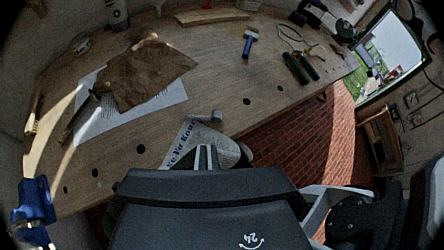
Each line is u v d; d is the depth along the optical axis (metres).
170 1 0.388
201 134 0.251
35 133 0.131
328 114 1.633
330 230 0.156
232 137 0.277
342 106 1.831
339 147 1.488
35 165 0.113
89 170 0.179
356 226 0.112
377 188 1.395
